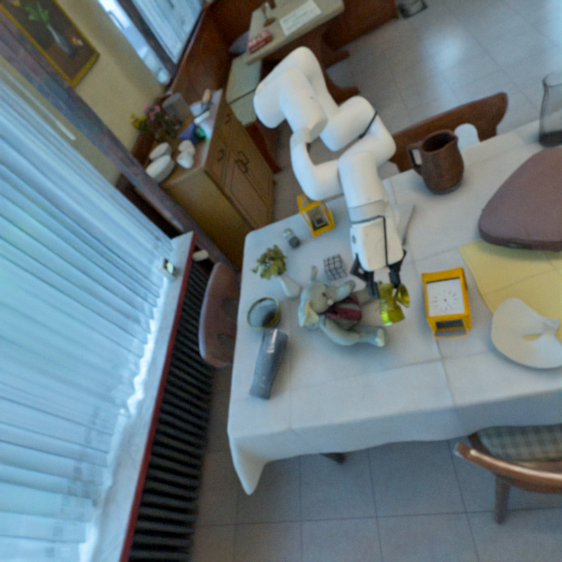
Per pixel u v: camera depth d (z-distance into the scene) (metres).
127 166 1.938
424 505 1.403
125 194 2.108
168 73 2.893
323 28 2.955
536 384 0.809
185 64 3.122
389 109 2.992
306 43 3.039
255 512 1.686
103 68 2.286
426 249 1.144
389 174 2.550
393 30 3.746
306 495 1.624
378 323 1.077
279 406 1.077
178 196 2.184
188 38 3.528
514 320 0.895
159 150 2.322
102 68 2.277
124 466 1.421
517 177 0.994
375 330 1.015
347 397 0.995
